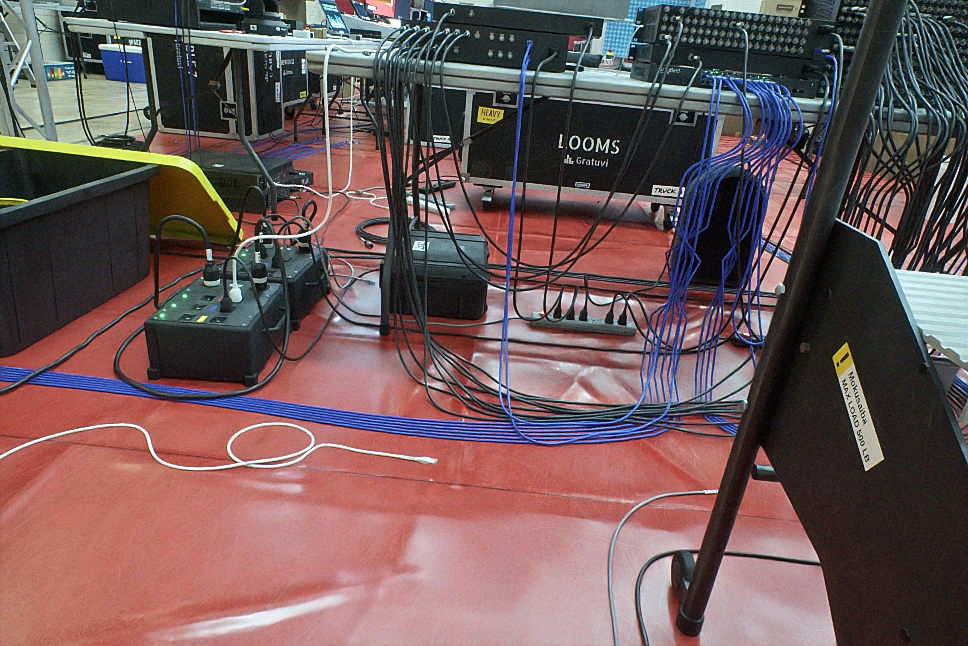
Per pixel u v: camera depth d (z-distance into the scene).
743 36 1.550
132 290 1.904
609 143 2.980
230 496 1.125
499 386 1.476
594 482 1.258
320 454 1.259
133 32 2.248
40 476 1.127
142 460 1.193
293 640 0.874
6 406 1.310
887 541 0.551
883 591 0.549
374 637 0.890
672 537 1.133
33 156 1.930
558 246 2.745
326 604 0.934
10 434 1.227
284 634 0.882
